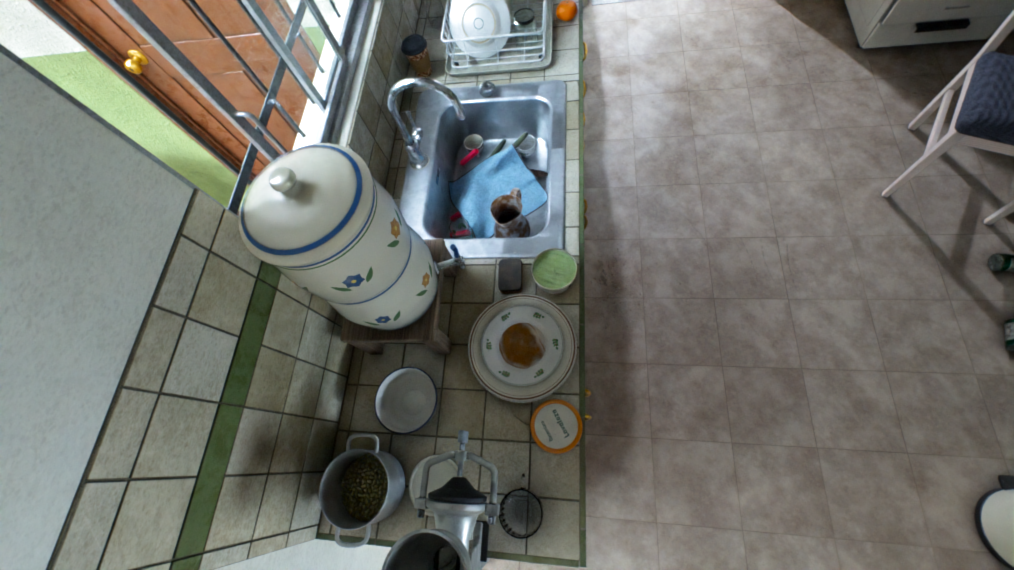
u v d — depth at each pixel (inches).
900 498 61.02
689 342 73.51
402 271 31.34
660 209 83.77
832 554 59.84
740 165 84.69
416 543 27.13
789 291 74.15
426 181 50.52
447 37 54.12
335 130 43.00
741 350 71.74
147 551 22.85
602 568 63.33
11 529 17.57
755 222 79.78
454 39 51.62
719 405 69.12
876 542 59.59
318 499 38.08
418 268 33.04
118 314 21.67
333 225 24.34
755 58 93.91
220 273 27.52
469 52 53.19
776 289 74.61
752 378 69.87
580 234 45.01
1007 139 60.10
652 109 93.02
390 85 52.68
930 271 71.84
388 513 36.37
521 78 54.56
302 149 27.03
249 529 30.02
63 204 19.34
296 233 24.13
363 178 25.68
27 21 56.79
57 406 19.13
